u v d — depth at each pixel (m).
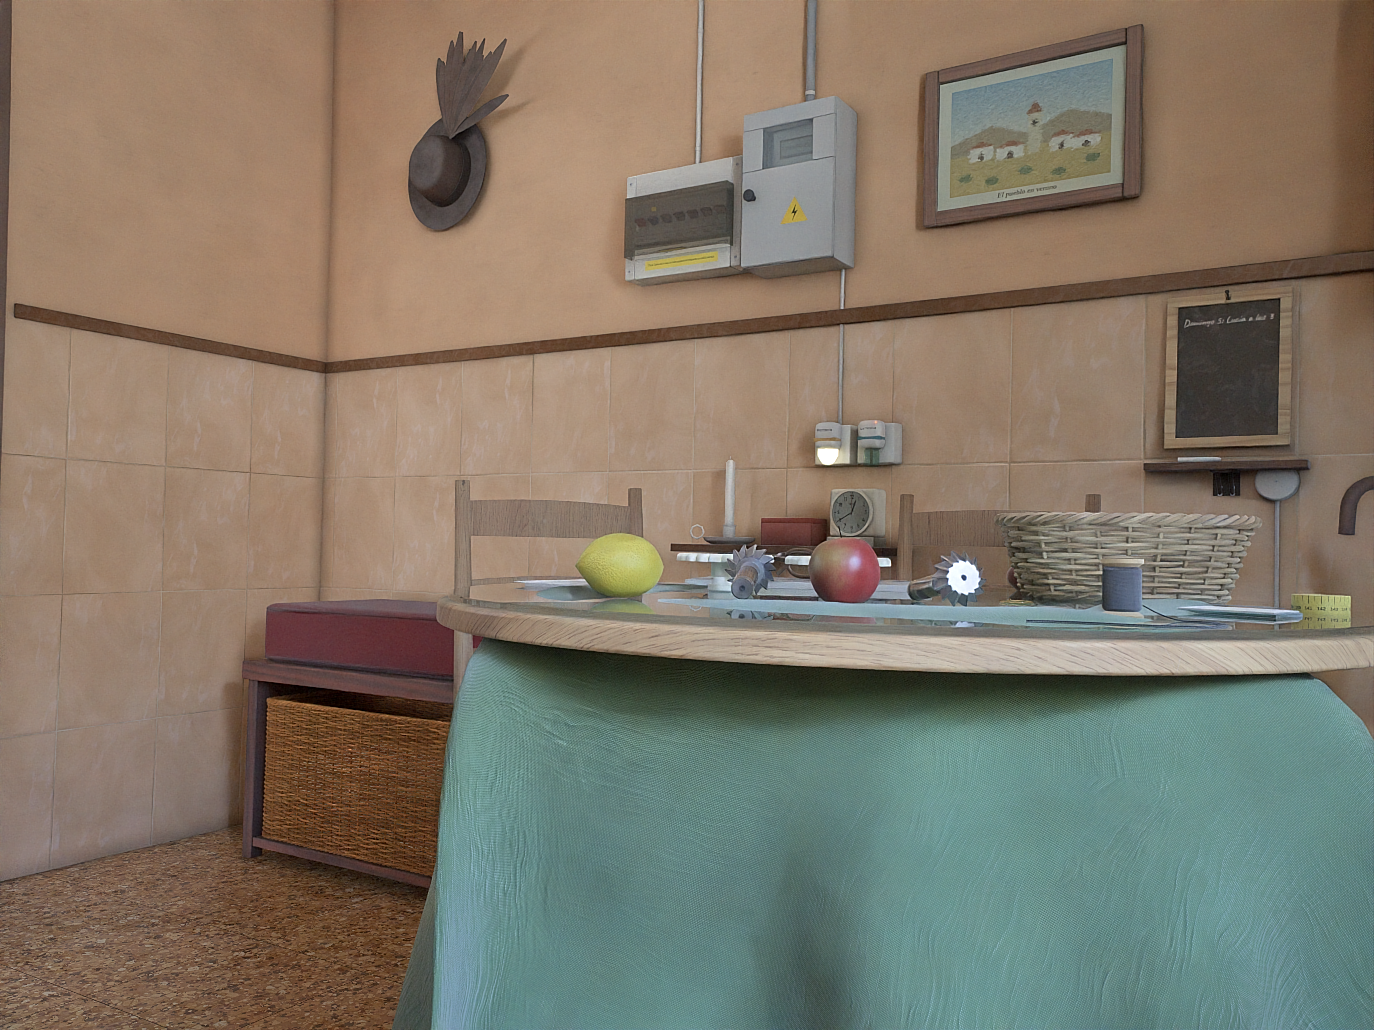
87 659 2.729
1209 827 0.731
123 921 2.313
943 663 0.699
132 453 2.822
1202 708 0.752
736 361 2.578
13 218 2.586
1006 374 2.243
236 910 2.385
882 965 0.737
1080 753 0.757
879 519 2.260
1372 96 1.930
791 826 0.799
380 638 2.573
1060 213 2.198
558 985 0.882
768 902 0.814
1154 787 0.736
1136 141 2.096
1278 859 0.743
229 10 3.059
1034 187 2.207
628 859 0.856
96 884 2.554
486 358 2.981
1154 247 2.104
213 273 3.013
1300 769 0.747
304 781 2.806
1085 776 0.751
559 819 0.871
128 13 2.820
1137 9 2.136
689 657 0.745
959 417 2.291
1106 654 0.702
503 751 0.858
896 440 2.329
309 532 3.279
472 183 3.016
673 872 0.843
